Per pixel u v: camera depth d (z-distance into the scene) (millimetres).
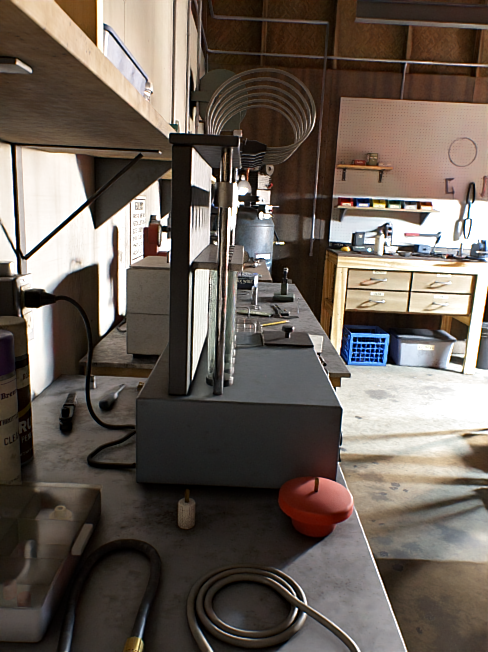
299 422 692
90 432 880
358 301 4296
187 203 644
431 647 1610
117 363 1262
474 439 3131
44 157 1016
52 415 941
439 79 4508
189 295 673
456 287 4271
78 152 997
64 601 509
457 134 4582
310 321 1833
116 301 1659
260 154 730
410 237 4777
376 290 4294
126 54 498
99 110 513
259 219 4183
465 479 2649
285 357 903
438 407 3624
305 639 478
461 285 4268
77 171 1218
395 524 2237
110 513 655
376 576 565
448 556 2044
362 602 527
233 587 539
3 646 455
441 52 4575
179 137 623
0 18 258
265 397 709
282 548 604
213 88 3415
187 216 648
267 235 4244
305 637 480
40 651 452
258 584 545
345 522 660
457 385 4116
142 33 1864
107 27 428
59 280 1131
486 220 4745
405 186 4703
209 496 704
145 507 672
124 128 633
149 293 1260
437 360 4534
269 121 4581
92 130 665
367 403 3635
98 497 631
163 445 699
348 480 2584
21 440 752
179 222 649
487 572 1962
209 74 3397
